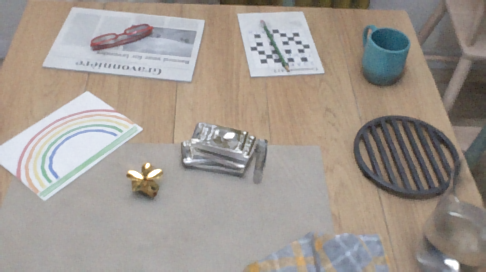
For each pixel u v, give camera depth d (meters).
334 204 0.906
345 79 1.118
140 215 0.871
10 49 1.128
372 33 1.079
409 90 1.105
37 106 1.023
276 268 0.797
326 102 1.069
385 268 0.821
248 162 0.956
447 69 2.341
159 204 0.887
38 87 1.057
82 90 1.058
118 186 0.907
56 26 1.187
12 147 0.950
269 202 0.901
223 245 0.842
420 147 1.001
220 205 0.892
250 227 0.866
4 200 0.877
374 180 0.926
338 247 0.758
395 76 1.086
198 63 1.128
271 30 1.209
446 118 1.056
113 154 0.953
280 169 0.949
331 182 0.937
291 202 0.903
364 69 1.101
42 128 0.983
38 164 0.927
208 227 0.862
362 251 0.762
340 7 1.905
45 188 0.894
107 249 0.827
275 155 0.970
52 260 0.810
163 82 1.084
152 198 0.894
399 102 1.080
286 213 0.888
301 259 0.810
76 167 0.927
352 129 1.024
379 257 0.832
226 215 0.879
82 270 0.802
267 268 0.796
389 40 1.112
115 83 1.075
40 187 0.895
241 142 0.907
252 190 0.915
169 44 1.156
